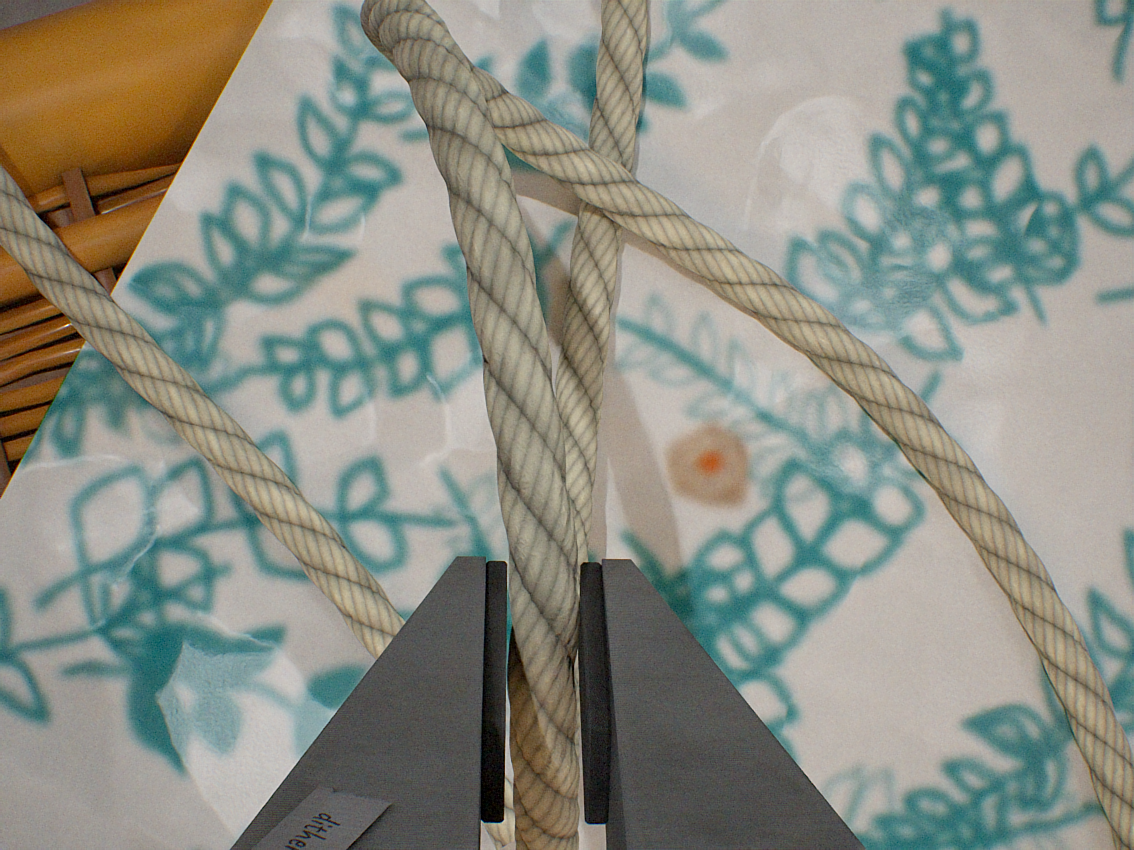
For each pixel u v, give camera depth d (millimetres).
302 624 365
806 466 374
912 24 385
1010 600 372
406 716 223
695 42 381
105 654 361
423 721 222
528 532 248
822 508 374
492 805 233
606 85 373
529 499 247
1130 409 380
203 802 360
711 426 374
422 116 264
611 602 249
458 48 270
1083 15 387
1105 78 386
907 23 385
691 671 233
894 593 373
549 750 256
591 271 368
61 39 384
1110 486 378
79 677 360
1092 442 379
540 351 249
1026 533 376
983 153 383
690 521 372
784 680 370
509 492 248
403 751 216
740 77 381
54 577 361
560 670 252
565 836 269
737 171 379
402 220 373
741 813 206
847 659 371
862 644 372
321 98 374
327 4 376
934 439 370
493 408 248
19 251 362
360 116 375
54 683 360
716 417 374
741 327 376
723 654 370
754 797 209
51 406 365
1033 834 370
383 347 371
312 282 371
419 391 370
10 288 380
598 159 361
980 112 384
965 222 381
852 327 378
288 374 369
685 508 372
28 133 381
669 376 374
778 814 206
